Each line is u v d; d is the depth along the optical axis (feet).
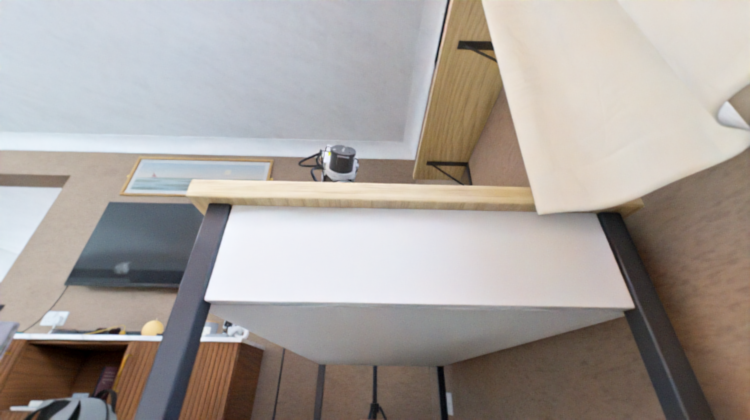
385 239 1.329
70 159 9.083
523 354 2.552
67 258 7.502
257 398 6.094
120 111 8.365
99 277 6.894
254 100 7.984
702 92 0.837
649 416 1.403
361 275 1.243
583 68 1.483
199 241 1.283
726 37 0.781
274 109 8.236
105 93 7.851
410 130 8.777
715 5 0.817
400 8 5.999
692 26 0.860
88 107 8.258
